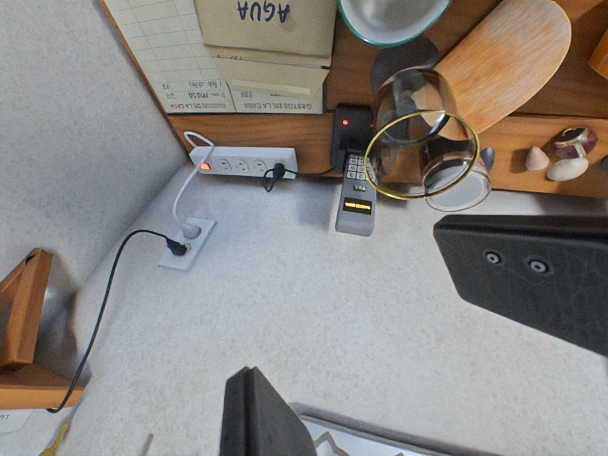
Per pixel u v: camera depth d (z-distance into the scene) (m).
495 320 0.262
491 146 0.304
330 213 0.402
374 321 0.280
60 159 0.319
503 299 0.055
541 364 0.228
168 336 0.297
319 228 0.384
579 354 0.227
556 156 0.291
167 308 0.324
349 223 0.256
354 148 0.324
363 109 0.297
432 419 0.214
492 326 0.259
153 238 0.416
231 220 0.421
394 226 0.368
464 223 0.056
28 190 0.287
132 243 0.415
